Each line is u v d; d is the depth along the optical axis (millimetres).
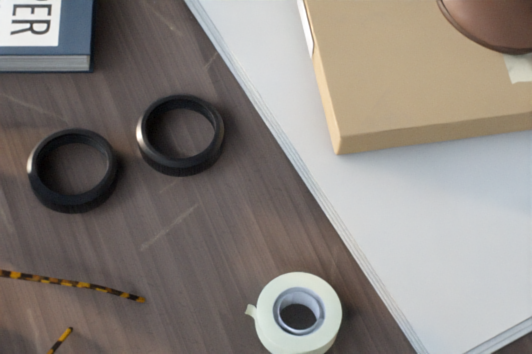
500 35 744
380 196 731
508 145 756
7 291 693
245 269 708
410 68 753
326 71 750
